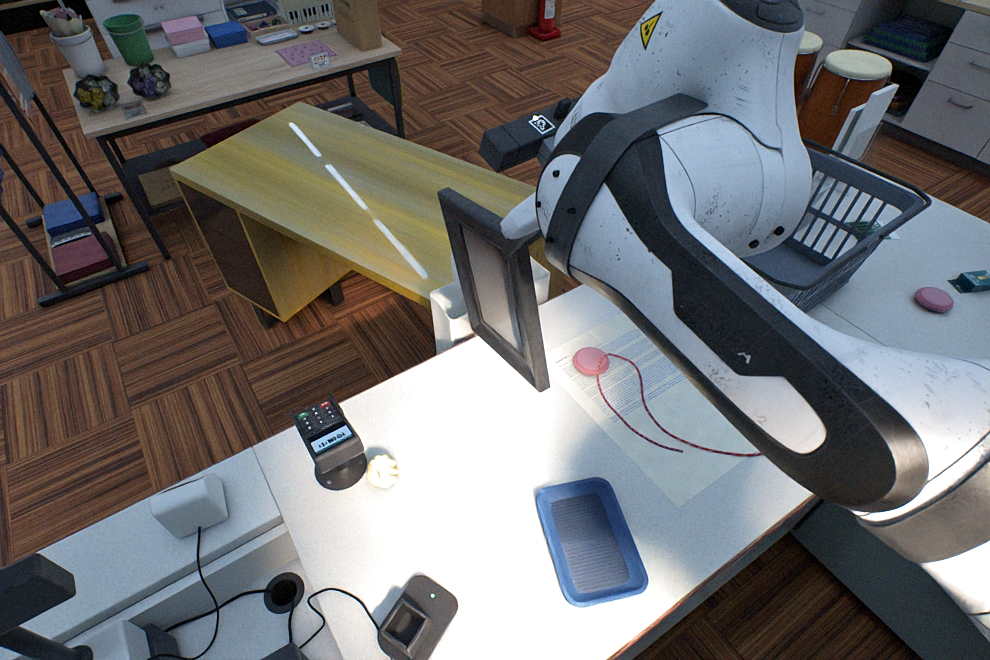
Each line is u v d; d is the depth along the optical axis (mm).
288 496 1031
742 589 1758
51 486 2054
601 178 297
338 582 927
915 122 3360
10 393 2346
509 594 908
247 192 1966
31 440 2188
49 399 2320
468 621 882
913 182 3209
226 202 1970
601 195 301
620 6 5209
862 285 1366
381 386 1195
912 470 224
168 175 2993
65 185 2420
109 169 3511
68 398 2321
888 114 3522
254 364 2420
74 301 2712
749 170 324
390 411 1152
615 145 295
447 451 1086
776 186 334
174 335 2546
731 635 1672
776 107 329
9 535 1933
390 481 1011
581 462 1063
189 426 2214
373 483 1023
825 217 1361
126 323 2604
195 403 2289
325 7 3103
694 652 1644
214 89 2592
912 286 1360
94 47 2666
